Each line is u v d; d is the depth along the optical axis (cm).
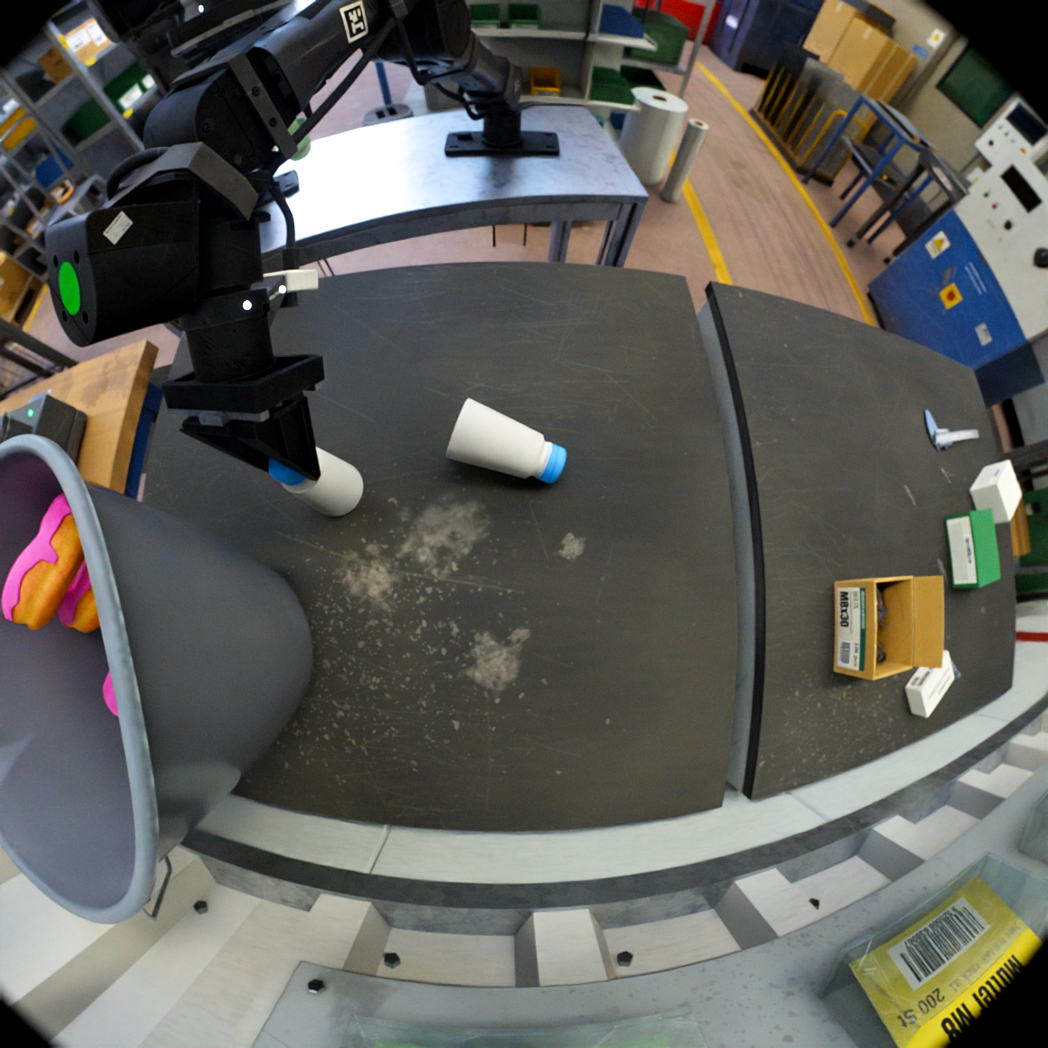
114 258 9.1
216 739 16.6
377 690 36.3
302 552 38.3
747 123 176.7
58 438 38.1
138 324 12.5
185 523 23.7
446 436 39.8
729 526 38.1
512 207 43.9
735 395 41.7
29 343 111.1
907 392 40.7
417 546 38.3
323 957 16.2
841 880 19.9
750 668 38.6
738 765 37.6
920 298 111.1
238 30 9.1
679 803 34.0
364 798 34.6
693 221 153.2
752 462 39.4
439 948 20.9
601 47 79.9
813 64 98.6
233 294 16.5
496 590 37.6
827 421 39.9
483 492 38.9
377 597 37.6
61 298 9.4
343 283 43.2
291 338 42.1
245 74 8.7
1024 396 114.9
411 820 34.2
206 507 39.2
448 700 36.1
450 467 39.3
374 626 37.2
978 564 31.5
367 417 40.3
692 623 36.8
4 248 107.3
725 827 30.9
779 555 37.6
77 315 9.8
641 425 39.8
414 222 44.1
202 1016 8.9
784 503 38.4
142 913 9.6
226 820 30.1
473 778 34.9
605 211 45.5
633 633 36.8
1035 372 70.2
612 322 41.7
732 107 181.1
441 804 34.5
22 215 109.4
